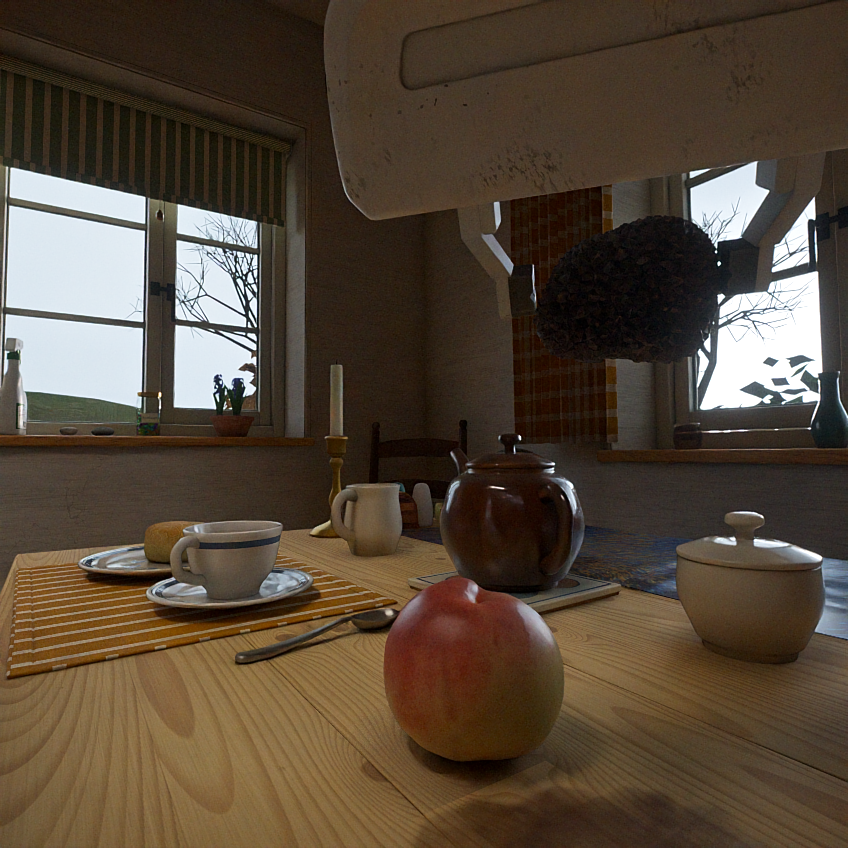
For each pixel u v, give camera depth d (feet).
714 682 1.099
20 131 5.298
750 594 1.159
